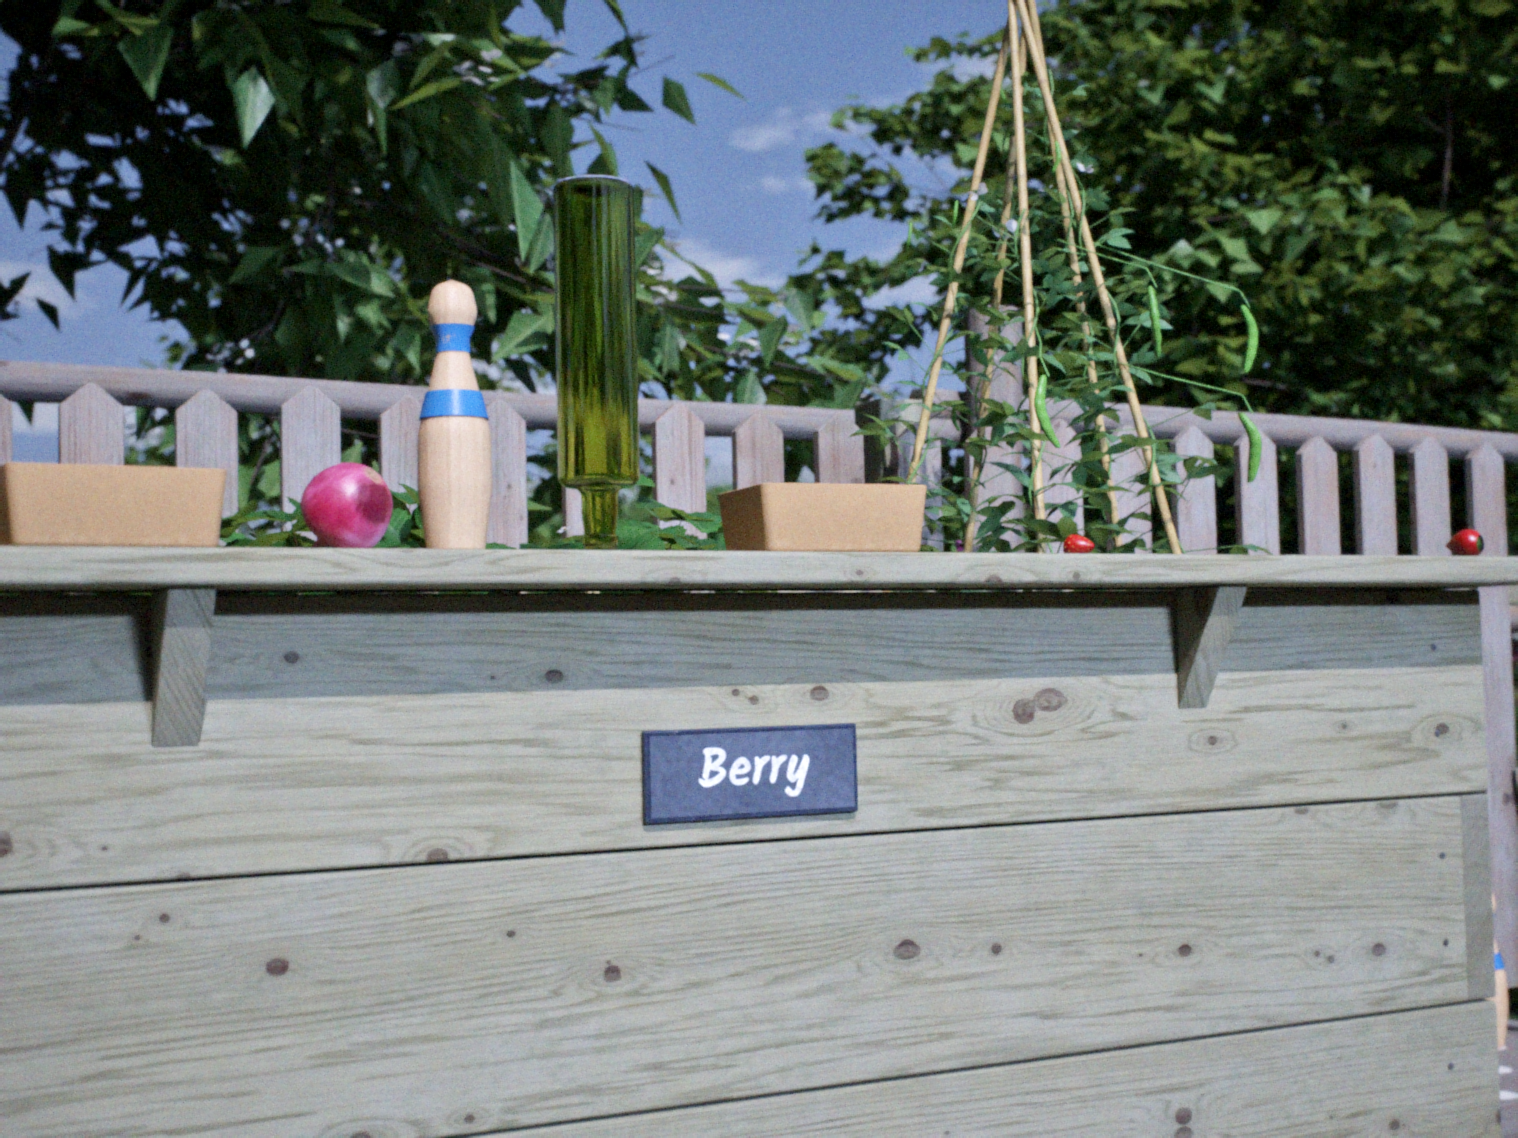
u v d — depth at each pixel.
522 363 4.942
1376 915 2.073
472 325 1.635
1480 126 8.348
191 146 4.875
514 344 3.922
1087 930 1.905
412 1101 1.596
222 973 1.534
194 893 1.527
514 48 4.076
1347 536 7.074
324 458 2.379
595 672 1.689
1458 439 4.200
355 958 1.581
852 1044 1.781
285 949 1.557
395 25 4.074
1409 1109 2.078
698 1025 1.714
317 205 5.673
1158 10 7.537
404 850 1.604
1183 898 1.959
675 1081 1.701
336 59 3.712
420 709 1.617
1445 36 6.632
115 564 1.432
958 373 2.379
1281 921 2.014
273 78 3.516
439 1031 1.609
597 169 5.437
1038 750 1.891
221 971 1.533
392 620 1.611
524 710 1.658
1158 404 6.308
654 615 1.717
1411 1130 2.078
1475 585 2.119
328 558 1.503
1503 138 7.761
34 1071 1.468
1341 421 4.065
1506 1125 2.348
